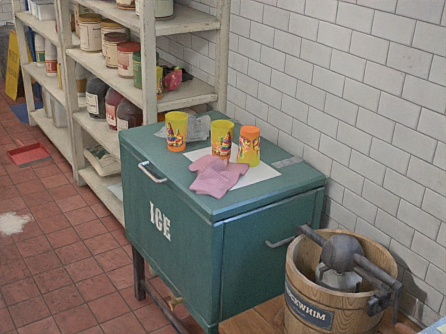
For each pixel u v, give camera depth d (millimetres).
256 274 1751
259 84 2097
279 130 2060
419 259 1613
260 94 2107
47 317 2265
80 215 2980
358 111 1684
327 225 1950
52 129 3729
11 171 3406
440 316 1596
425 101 1460
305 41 1812
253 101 2160
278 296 1766
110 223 2920
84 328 2214
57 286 2443
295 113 1952
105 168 3094
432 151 1480
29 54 4430
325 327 1408
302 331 1471
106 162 3125
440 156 1461
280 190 1645
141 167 1772
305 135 1933
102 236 2809
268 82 2045
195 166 1737
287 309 1527
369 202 1741
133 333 2200
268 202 1629
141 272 2304
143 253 2096
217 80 2262
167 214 1794
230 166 1765
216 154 1794
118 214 2787
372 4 1533
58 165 3503
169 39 2646
